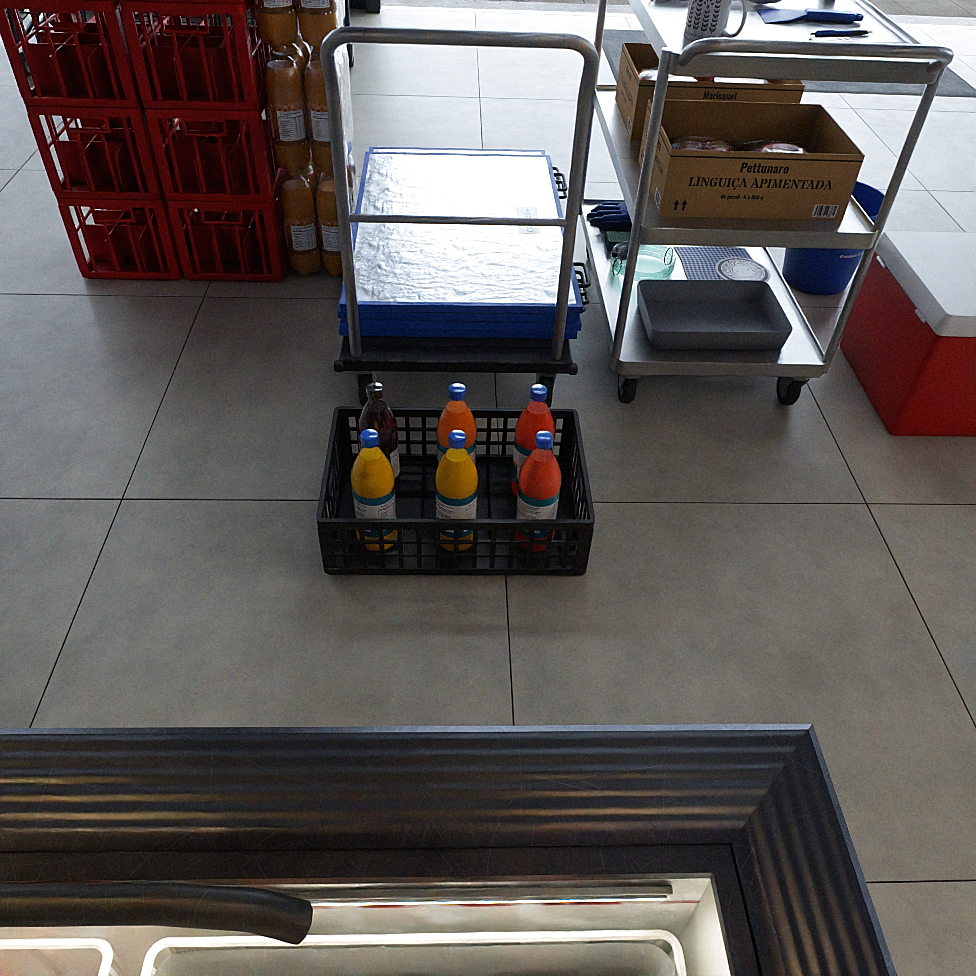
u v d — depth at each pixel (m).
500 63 4.129
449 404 1.773
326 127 2.289
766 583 1.783
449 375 2.272
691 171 1.806
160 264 2.524
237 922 0.488
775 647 1.665
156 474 1.955
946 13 5.111
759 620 1.712
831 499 1.976
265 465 1.991
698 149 1.916
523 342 2.058
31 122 2.222
